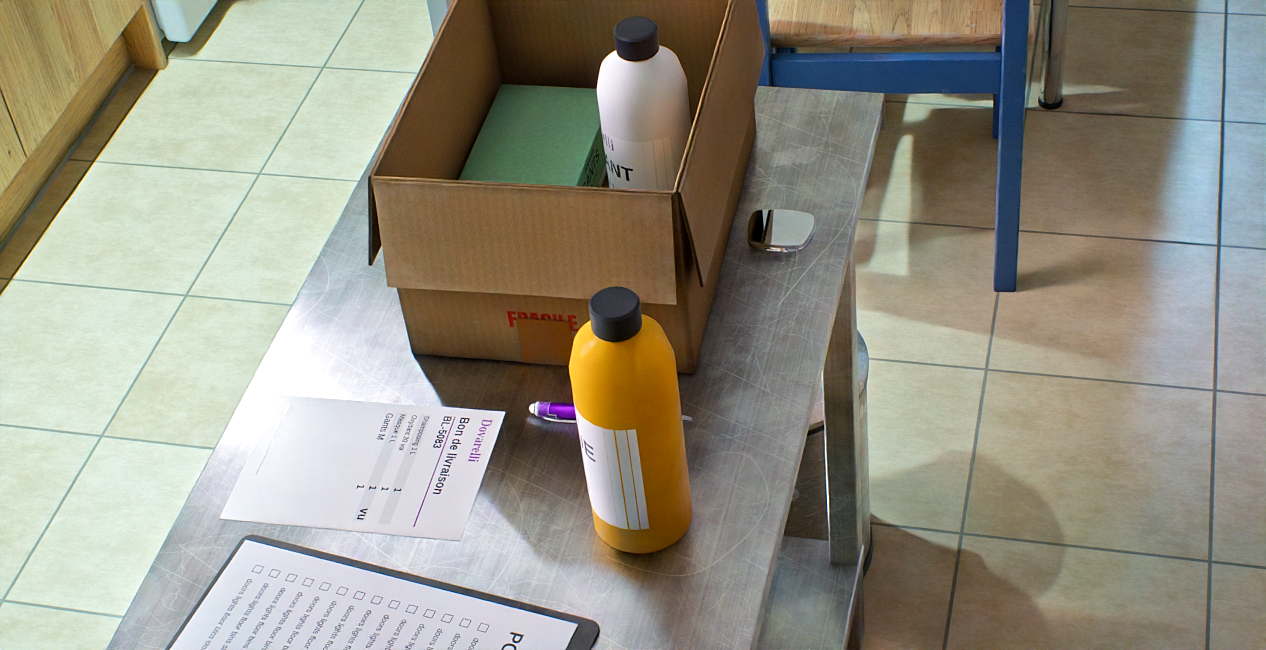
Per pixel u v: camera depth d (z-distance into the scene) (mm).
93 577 2764
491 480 1604
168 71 3724
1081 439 2770
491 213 1584
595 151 1837
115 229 3368
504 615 1490
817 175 1862
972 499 2706
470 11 1822
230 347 3105
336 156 3462
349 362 1731
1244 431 2749
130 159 3519
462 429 1652
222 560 1568
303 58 3710
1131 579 2573
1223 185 3155
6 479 2932
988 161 3263
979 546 2641
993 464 2751
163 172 3479
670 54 1677
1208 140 3246
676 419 1456
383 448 1644
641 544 1515
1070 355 2899
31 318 3210
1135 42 3474
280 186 3412
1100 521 2653
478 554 1545
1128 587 2563
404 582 1525
